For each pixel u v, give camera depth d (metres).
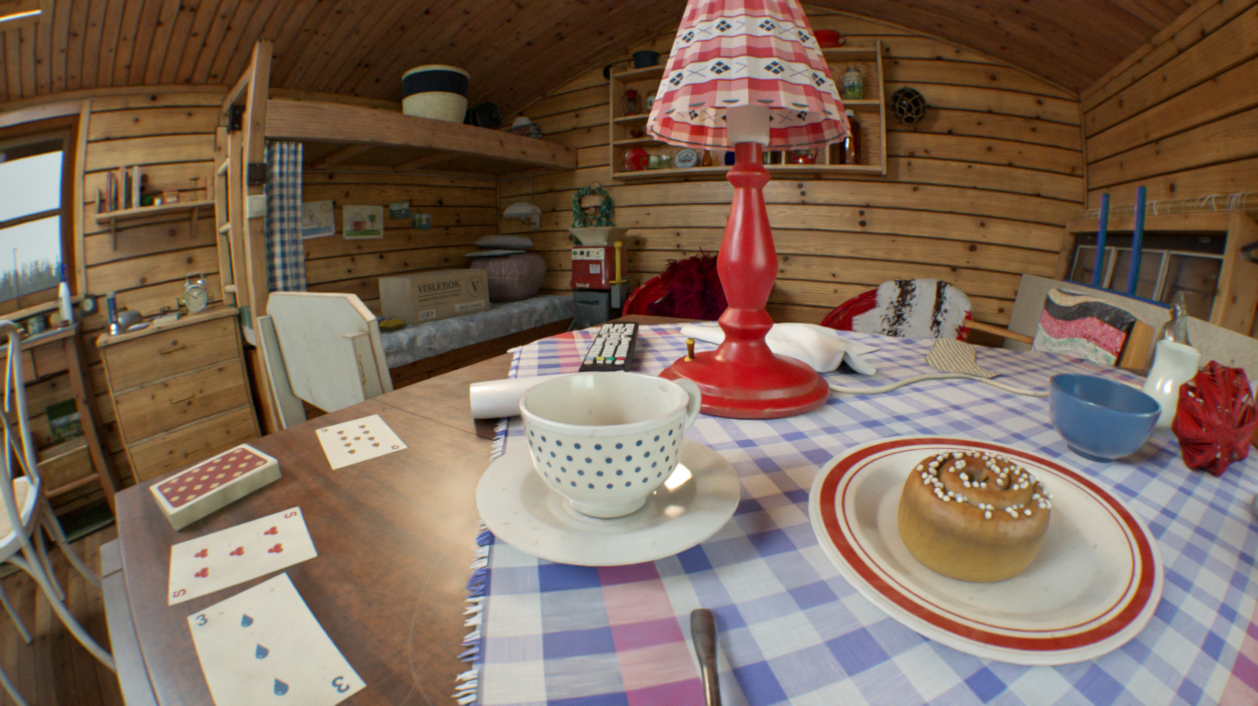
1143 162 1.000
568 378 0.256
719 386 0.368
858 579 0.151
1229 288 0.491
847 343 0.595
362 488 0.242
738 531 0.215
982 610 0.130
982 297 1.993
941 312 1.743
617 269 2.527
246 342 1.760
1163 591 0.104
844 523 0.190
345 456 0.279
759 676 0.129
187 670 0.087
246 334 1.465
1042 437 0.285
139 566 0.124
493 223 3.281
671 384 0.243
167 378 1.159
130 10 0.579
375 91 2.104
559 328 2.974
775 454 0.296
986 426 0.317
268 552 0.169
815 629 0.148
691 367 0.409
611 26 2.258
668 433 0.200
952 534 0.151
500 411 0.340
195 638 0.103
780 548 0.199
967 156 1.858
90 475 0.809
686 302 2.475
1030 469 0.216
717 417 0.360
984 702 0.097
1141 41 0.753
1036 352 0.538
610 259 2.546
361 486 0.244
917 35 1.797
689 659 0.139
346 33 1.519
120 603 0.119
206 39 1.023
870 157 2.096
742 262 0.376
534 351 0.577
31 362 0.564
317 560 0.172
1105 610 0.100
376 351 0.467
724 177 2.493
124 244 1.095
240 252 1.245
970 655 0.119
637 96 2.597
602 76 2.674
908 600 0.137
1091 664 0.092
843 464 0.243
